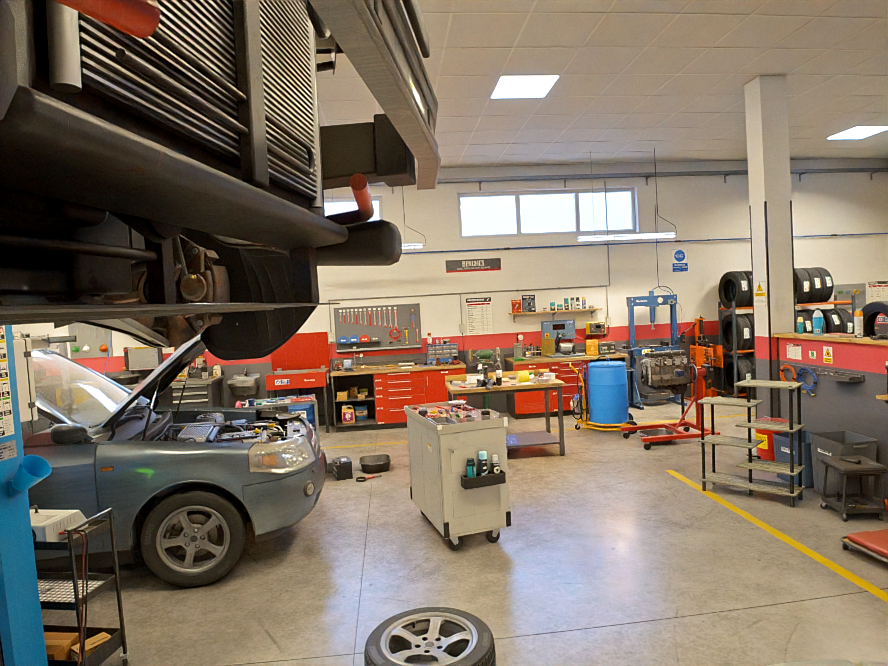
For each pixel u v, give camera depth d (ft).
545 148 27.232
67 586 9.488
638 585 11.653
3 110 0.874
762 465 15.979
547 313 30.934
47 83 1.434
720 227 31.665
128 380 27.145
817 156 31.387
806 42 16.471
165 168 1.652
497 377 21.389
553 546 13.789
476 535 14.721
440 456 13.472
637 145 27.480
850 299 32.529
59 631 9.835
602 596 11.313
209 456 12.508
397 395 28.144
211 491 12.653
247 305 2.411
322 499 18.200
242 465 12.692
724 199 31.623
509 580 12.215
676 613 10.516
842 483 15.108
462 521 13.646
